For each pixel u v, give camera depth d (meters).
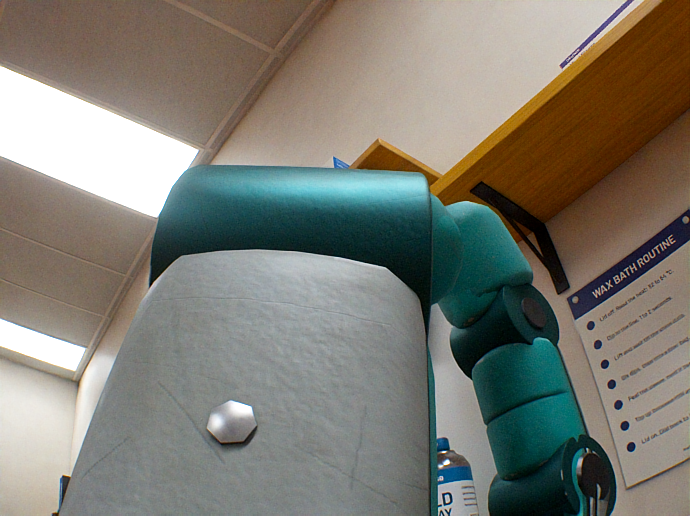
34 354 3.738
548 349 0.089
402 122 1.130
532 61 0.847
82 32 1.706
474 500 0.563
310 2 1.793
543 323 0.094
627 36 0.468
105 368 3.124
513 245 0.102
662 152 0.583
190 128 2.203
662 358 0.501
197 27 1.807
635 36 0.468
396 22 1.325
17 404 3.644
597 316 0.598
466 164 0.625
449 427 0.718
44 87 1.858
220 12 1.772
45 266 2.835
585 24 0.759
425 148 1.028
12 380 3.732
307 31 1.893
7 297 3.053
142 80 1.955
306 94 1.662
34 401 3.788
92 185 2.368
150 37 1.801
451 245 0.074
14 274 2.858
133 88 1.978
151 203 2.533
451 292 0.100
